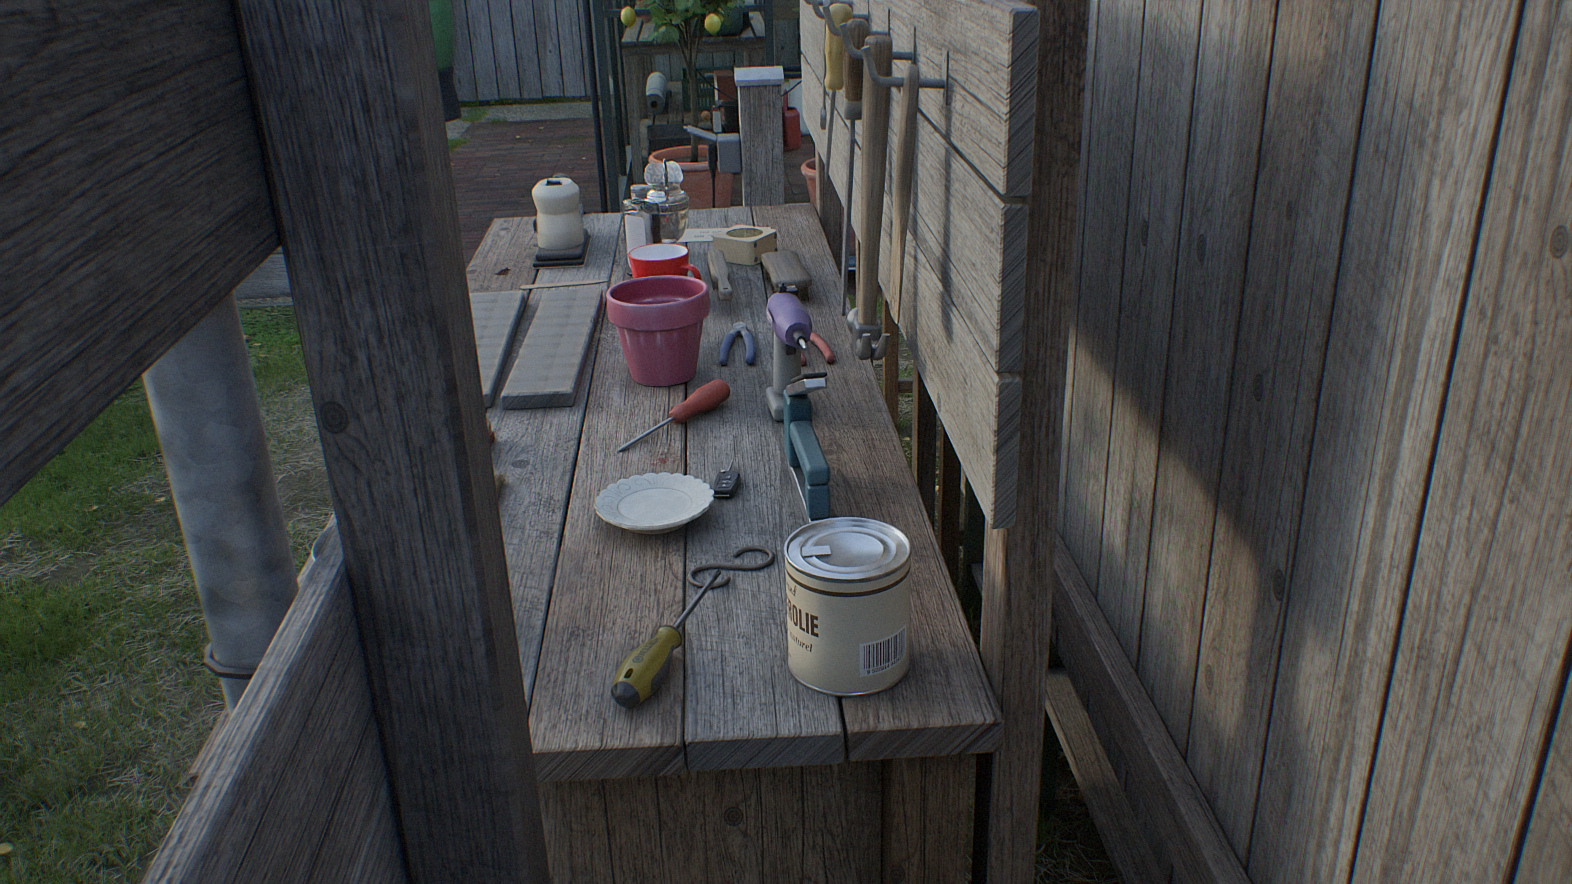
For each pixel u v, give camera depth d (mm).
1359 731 896
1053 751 2104
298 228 583
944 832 1165
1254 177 1019
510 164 7111
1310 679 968
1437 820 802
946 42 1054
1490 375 721
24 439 365
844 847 1232
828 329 1974
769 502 1446
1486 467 730
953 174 1057
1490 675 737
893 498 1447
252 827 516
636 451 1584
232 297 628
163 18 477
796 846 1228
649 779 1183
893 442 1586
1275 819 1046
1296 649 989
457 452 634
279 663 577
